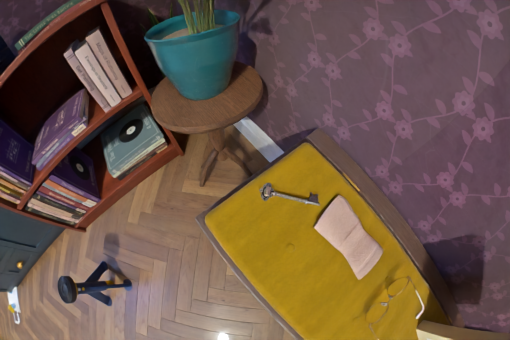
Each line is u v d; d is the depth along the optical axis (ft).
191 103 1.199
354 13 0.622
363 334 0.673
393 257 0.879
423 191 0.911
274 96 1.803
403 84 0.687
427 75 0.530
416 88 0.631
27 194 0.942
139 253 2.181
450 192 0.700
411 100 0.700
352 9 0.610
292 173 1.114
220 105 1.190
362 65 0.835
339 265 0.876
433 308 0.664
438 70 0.458
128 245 2.212
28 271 1.479
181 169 2.793
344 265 0.875
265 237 0.944
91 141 2.643
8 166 0.636
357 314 0.738
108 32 1.530
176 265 2.163
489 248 0.430
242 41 1.557
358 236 0.918
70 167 1.665
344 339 0.672
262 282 0.839
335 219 0.950
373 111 0.981
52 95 1.440
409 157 0.911
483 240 0.485
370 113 1.012
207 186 2.685
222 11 0.896
